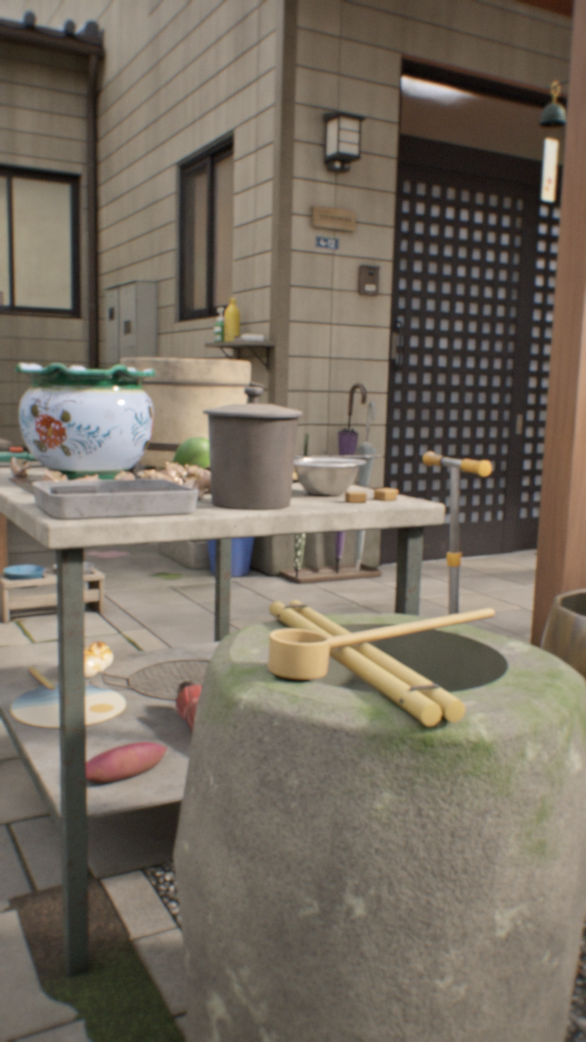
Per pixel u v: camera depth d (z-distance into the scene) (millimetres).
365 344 4064
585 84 2120
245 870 880
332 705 854
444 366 4344
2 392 6076
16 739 1578
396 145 3981
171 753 1514
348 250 3948
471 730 819
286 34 3652
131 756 1396
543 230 4563
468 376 4432
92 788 1376
